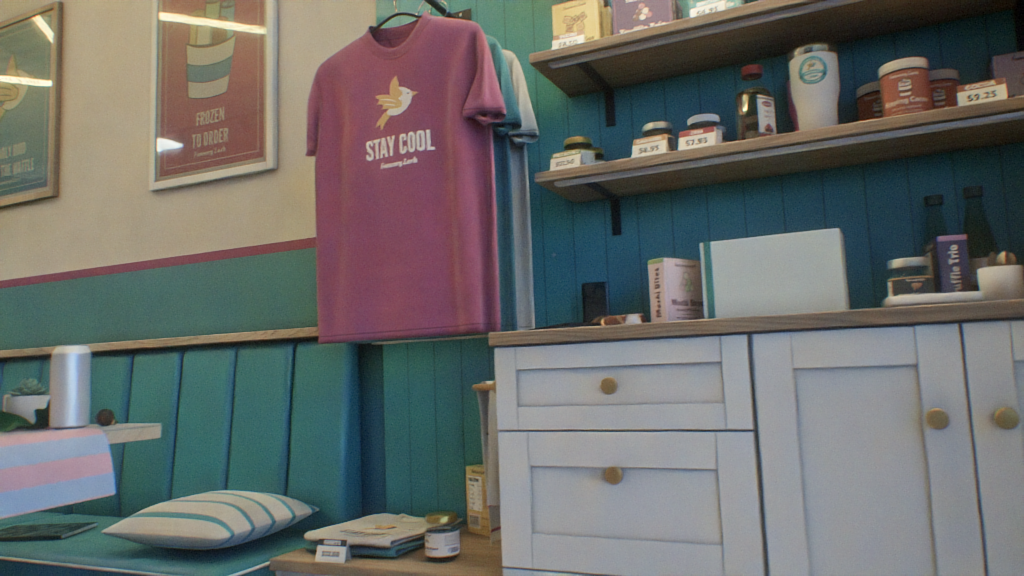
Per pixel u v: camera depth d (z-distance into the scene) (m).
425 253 1.623
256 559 1.647
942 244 1.286
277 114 2.295
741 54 1.632
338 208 1.730
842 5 1.423
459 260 1.585
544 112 1.880
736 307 1.386
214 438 2.143
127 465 2.272
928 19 1.497
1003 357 1.070
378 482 2.030
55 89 2.730
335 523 1.928
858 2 1.414
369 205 1.691
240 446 2.097
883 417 1.135
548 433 1.354
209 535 1.623
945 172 1.494
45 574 1.745
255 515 1.744
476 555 1.552
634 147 1.546
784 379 1.192
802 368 1.184
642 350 1.293
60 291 2.659
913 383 1.121
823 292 1.320
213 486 2.112
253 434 2.085
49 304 2.679
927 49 1.526
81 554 1.753
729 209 1.667
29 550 1.819
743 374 1.219
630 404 1.301
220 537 1.614
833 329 1.185
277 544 1.780
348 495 1.950
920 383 1.112
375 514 1.867
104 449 1.398
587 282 1.794
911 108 1.353
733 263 1.395
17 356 2.573
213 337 2.193
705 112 1.708
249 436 2.090
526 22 1.923
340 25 2.219
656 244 1.731
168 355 2.284
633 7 1.650
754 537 1.191
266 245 2.269
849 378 1.159
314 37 2.258
